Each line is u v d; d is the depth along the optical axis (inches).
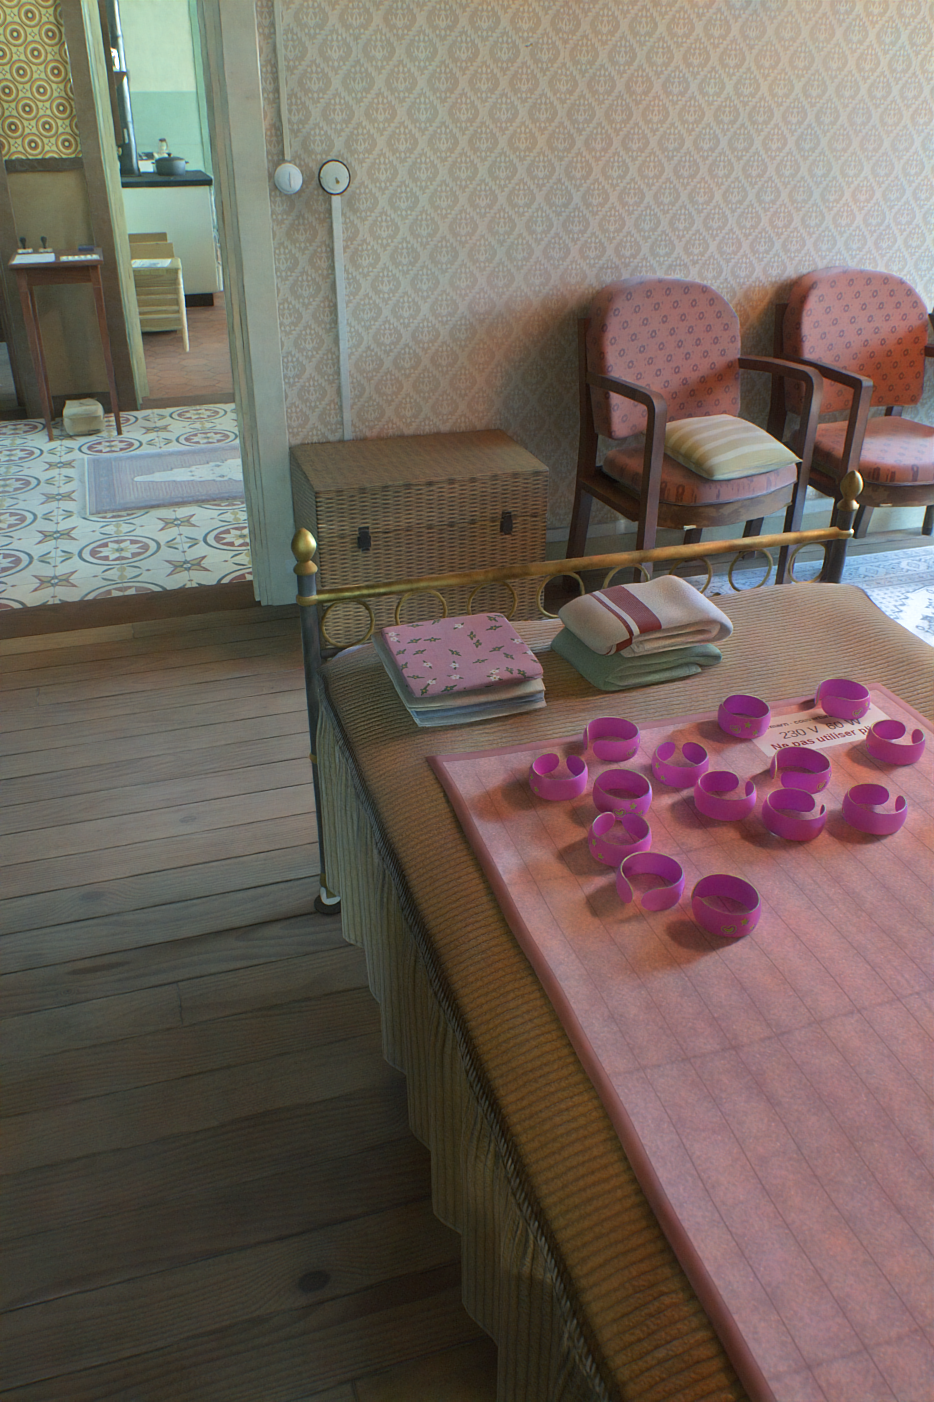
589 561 70.44
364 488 101.37
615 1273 31.69
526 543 109.60
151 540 139.59
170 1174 58.59
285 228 103.82
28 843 84.09
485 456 109.48
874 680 63.09
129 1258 54.25
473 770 54.20
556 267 113.90
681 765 54.81
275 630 116.96
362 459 108.40
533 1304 36.41
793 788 50.92
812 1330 29.72
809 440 114.73
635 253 115.79
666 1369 29.19
